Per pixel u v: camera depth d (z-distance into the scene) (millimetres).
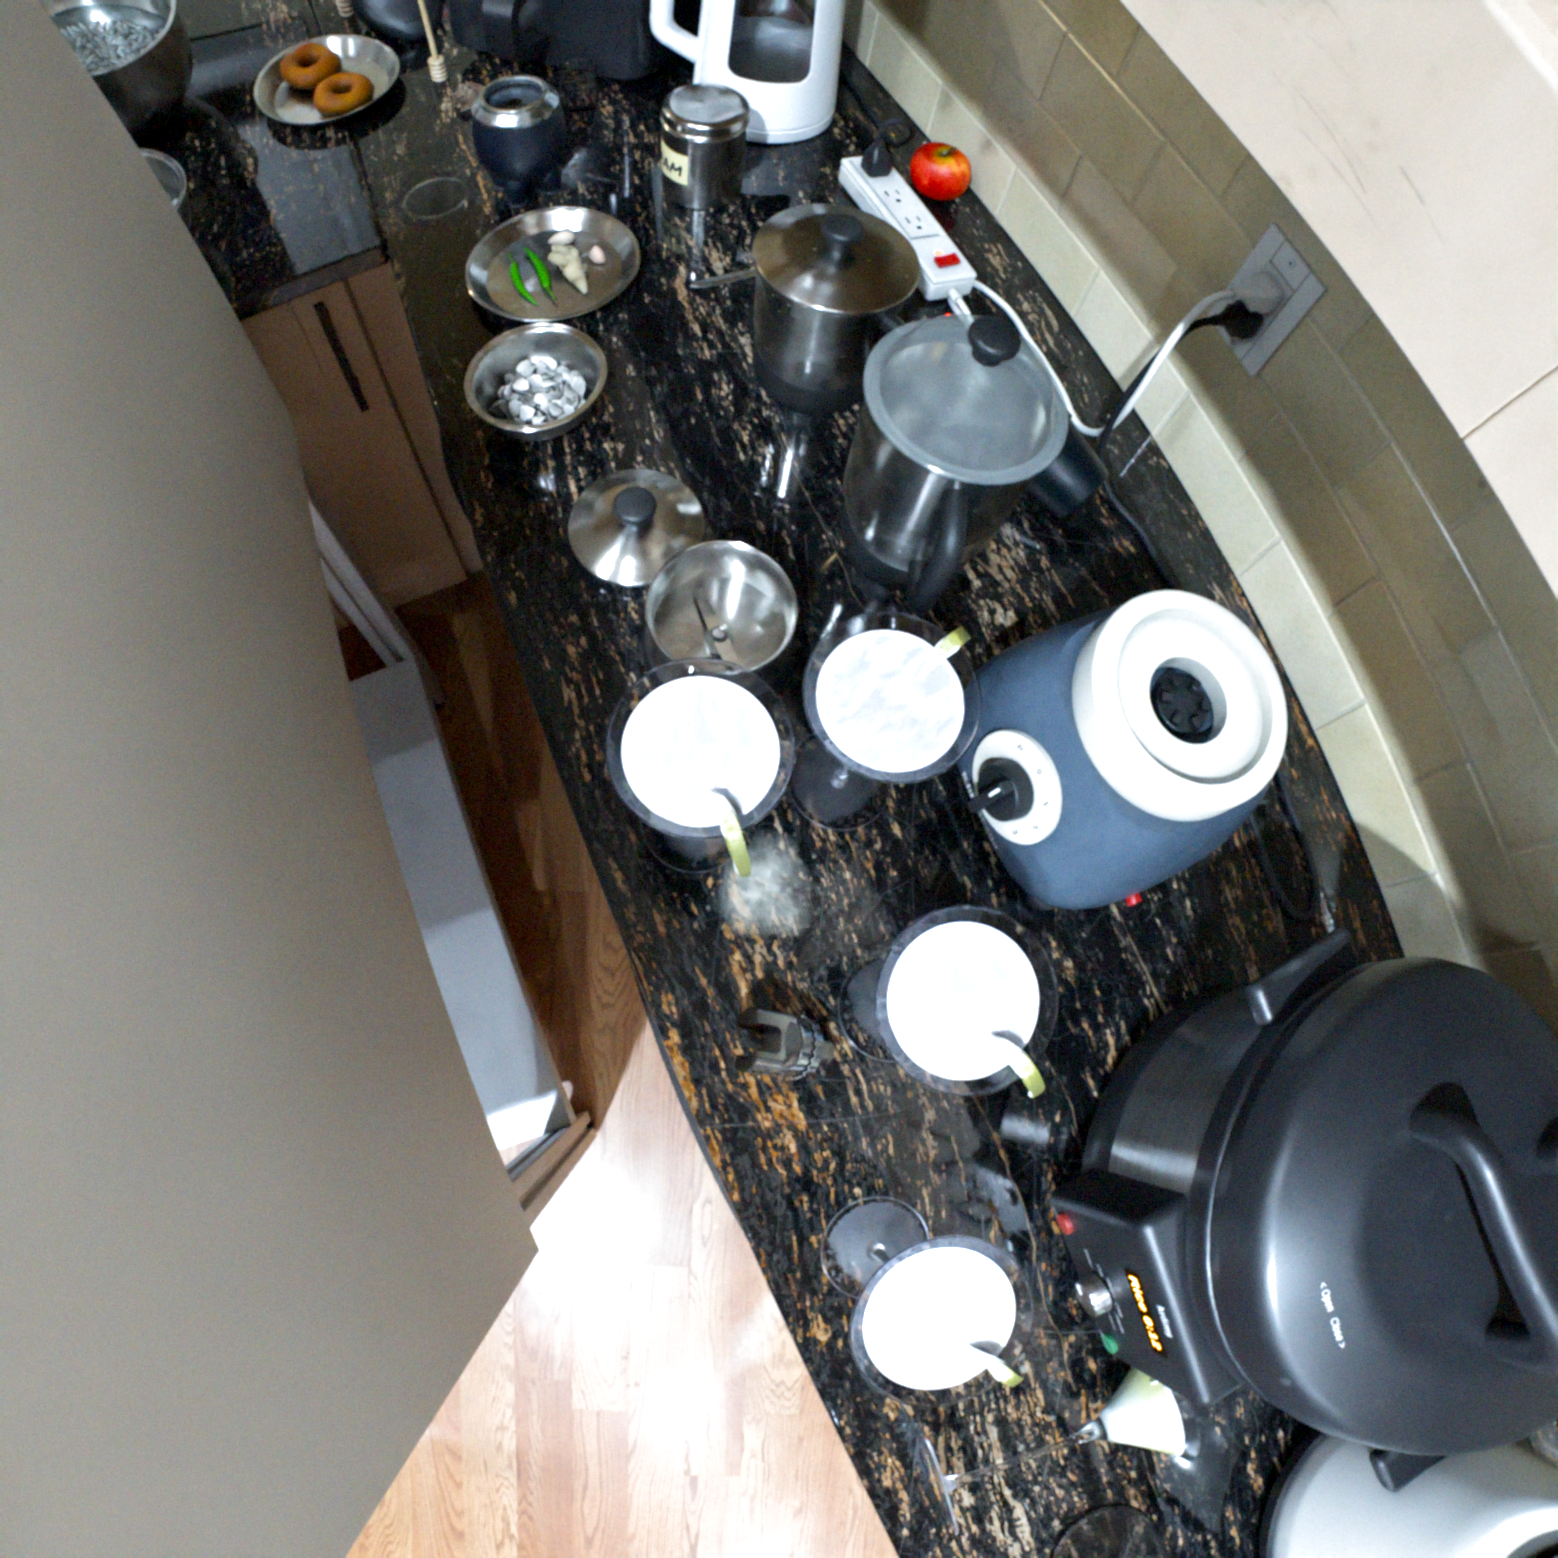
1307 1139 404
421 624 1656
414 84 854
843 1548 1322
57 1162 198
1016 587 739
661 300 784
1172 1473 580
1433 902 641
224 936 373
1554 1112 398
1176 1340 454
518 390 730
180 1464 189
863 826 684
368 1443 287
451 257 786
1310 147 225
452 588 1677
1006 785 579
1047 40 638
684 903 662
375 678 1383
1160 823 547
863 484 625
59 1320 173
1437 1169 385
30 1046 206
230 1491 201
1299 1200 394
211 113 828
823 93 803
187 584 450
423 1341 393
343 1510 247
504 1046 1275
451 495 1339
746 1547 1313
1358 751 684
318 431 1052
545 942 1544
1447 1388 364
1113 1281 521
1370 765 675
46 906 238
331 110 814
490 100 700
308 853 536
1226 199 562
